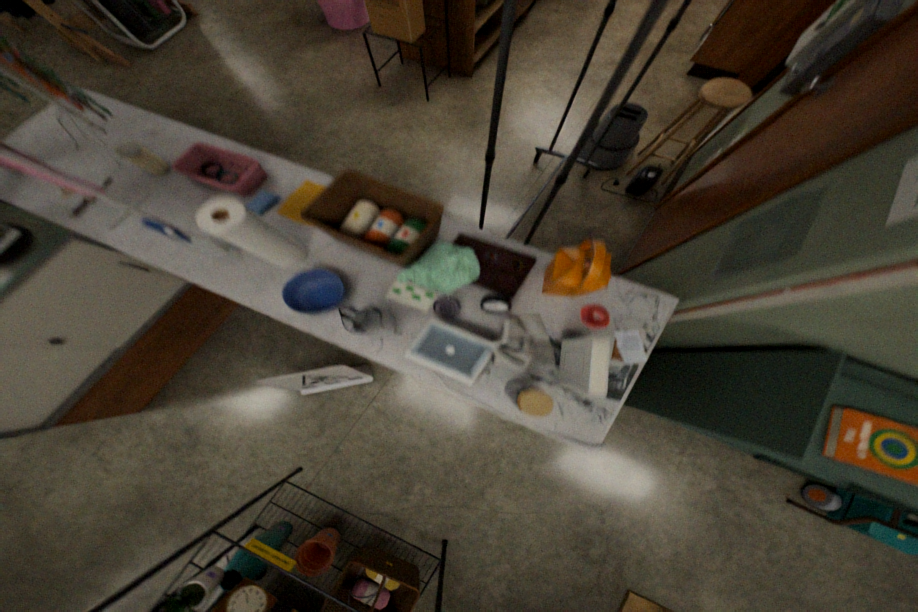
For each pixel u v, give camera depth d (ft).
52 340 3.728
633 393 4.861
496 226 6.478
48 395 4.118
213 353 5.873
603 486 5.089
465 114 7.329
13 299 3.231
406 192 2.671
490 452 5.274
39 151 3.563
